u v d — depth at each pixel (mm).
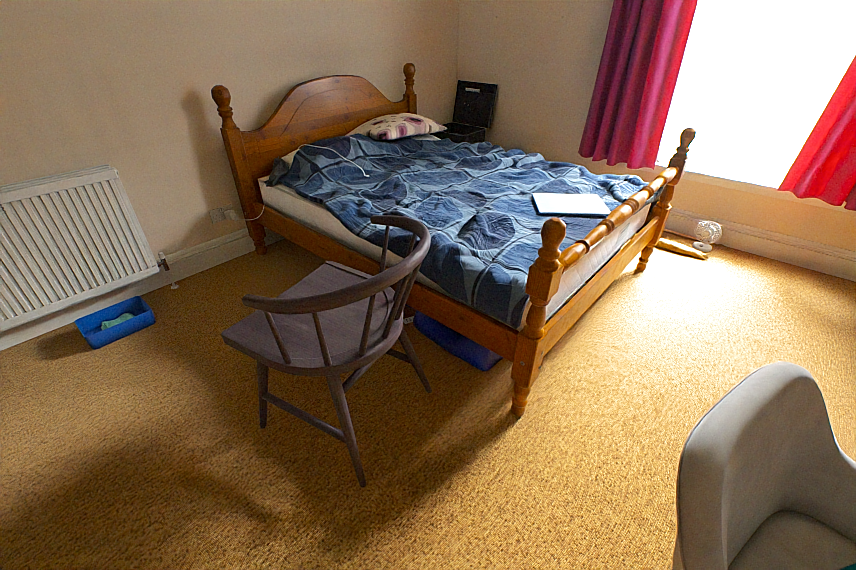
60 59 1770
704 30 2401
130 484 1413
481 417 1639
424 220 1862
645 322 2133
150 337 2054
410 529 1286
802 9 2256
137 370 1864
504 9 3156
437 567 1198
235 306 2267
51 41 1729
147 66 2003
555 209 1939
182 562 1212
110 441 1556
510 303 1430
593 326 2108
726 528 624
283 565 1204
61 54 1766
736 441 642
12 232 1767
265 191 2475
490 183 2268
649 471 1444
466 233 1734
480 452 1509
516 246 1672
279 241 2908
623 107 2716
